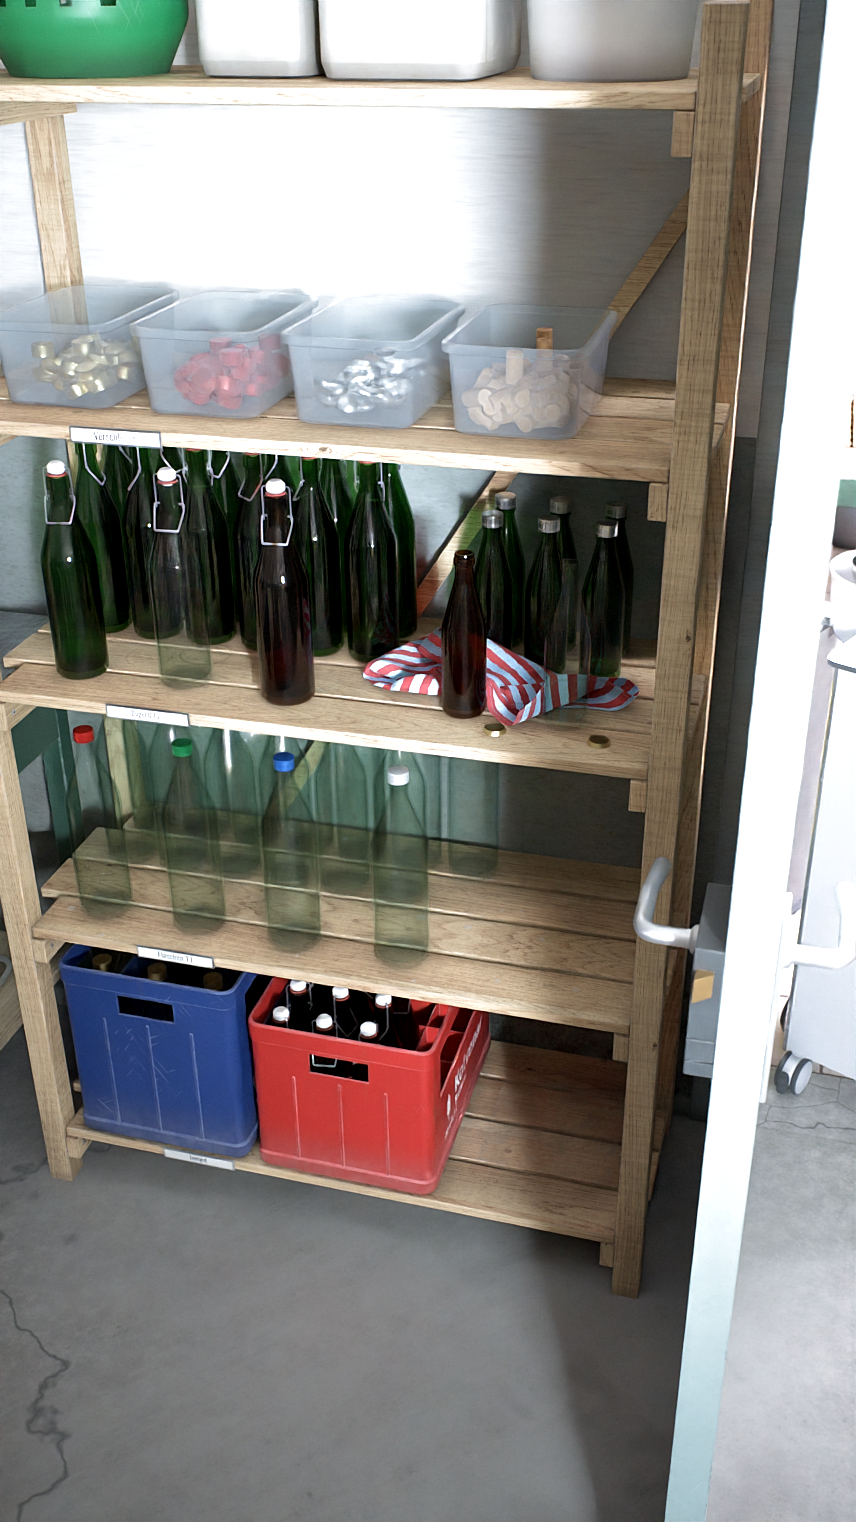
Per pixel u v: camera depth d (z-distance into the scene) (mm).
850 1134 2588
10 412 1886
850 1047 2559
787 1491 1982
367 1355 2183
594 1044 2616
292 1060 2236
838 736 2336
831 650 2499
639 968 1973
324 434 1783
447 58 1589
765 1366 2159
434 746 1903
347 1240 2382
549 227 1978
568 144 1922
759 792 1130
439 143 1965
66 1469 2021
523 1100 2498
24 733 2360
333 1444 2052
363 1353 2186
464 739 1910
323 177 2028
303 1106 2276
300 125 2003
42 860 2767
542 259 2000
